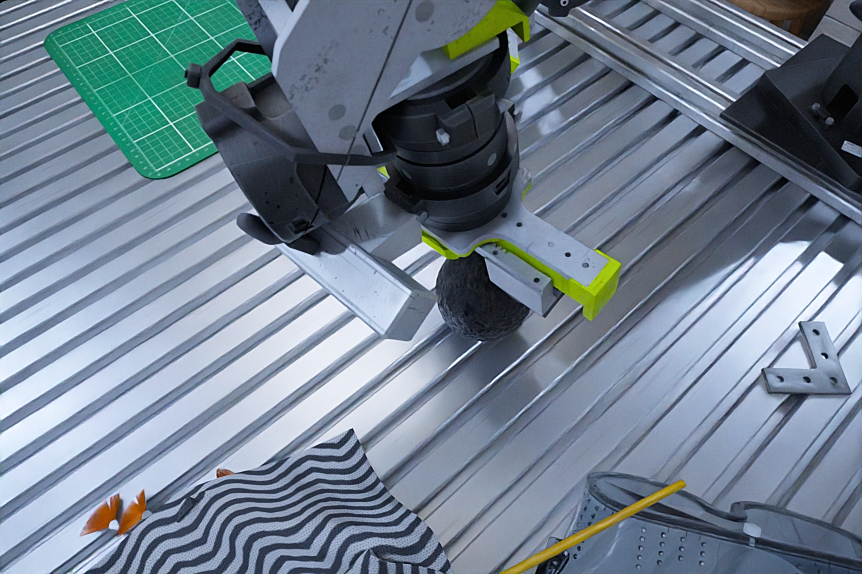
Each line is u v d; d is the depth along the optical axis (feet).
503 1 0.653
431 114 0.664
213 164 1.745
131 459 1.266
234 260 1.553
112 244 1.583
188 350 1.451
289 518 1.078
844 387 1.337
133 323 1.450
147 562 1.115
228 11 2.160
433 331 1.436
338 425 1.306
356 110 0.586
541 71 1.976
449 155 0.758
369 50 0.535
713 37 2.052
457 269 1.229
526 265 0.927
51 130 1.829
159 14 2.152
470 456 1.267
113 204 1.661
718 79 1.976
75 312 1.501
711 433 1.296
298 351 1.434
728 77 2.017
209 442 1.286
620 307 1.470
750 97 1.726
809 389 1.334
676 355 1.397
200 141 1.788
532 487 1.231
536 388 1.353
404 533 1.028
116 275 1.528
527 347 1.410
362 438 1.292
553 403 1.333
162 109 1.868
